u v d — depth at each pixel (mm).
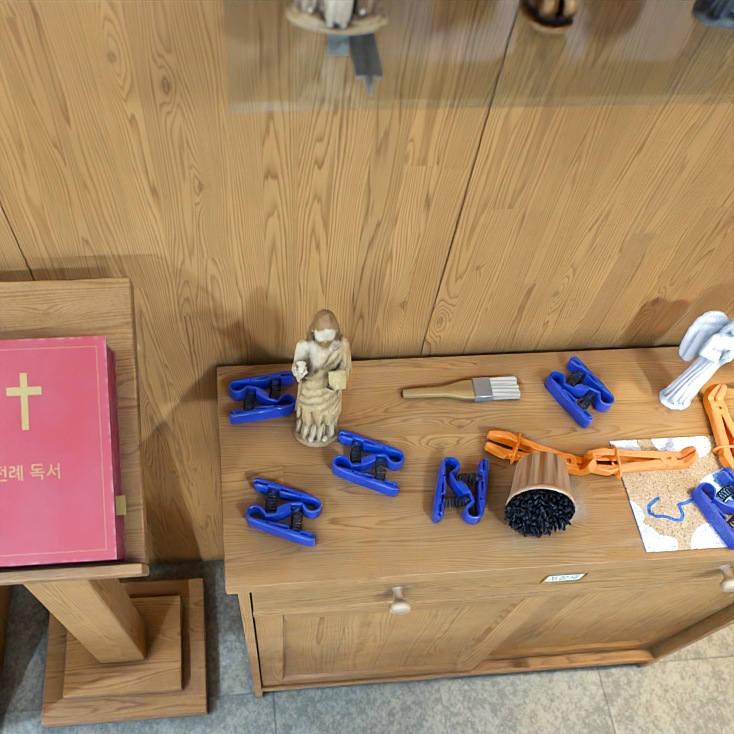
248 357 1115
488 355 1138
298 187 834
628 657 1706
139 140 762
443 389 1091
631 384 1122
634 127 799
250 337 1071
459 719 1712
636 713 1735
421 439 1060
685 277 1032
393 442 1056
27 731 1661
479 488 1000
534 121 782
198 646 1722
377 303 1027
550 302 1057
